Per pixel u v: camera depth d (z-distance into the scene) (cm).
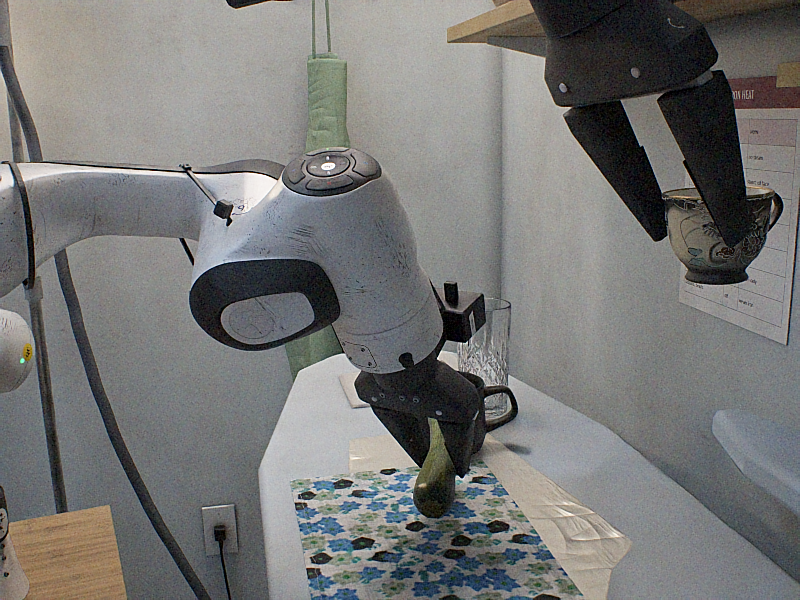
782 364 84.6
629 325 118.4
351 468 91.5
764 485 68.9
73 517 121.4
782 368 84.6
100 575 105.5
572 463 91.7
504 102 165.8
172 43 151.7
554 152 141.9
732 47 89.3
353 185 56.0
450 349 176.6
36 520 120.4
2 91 147.3
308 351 167.5
